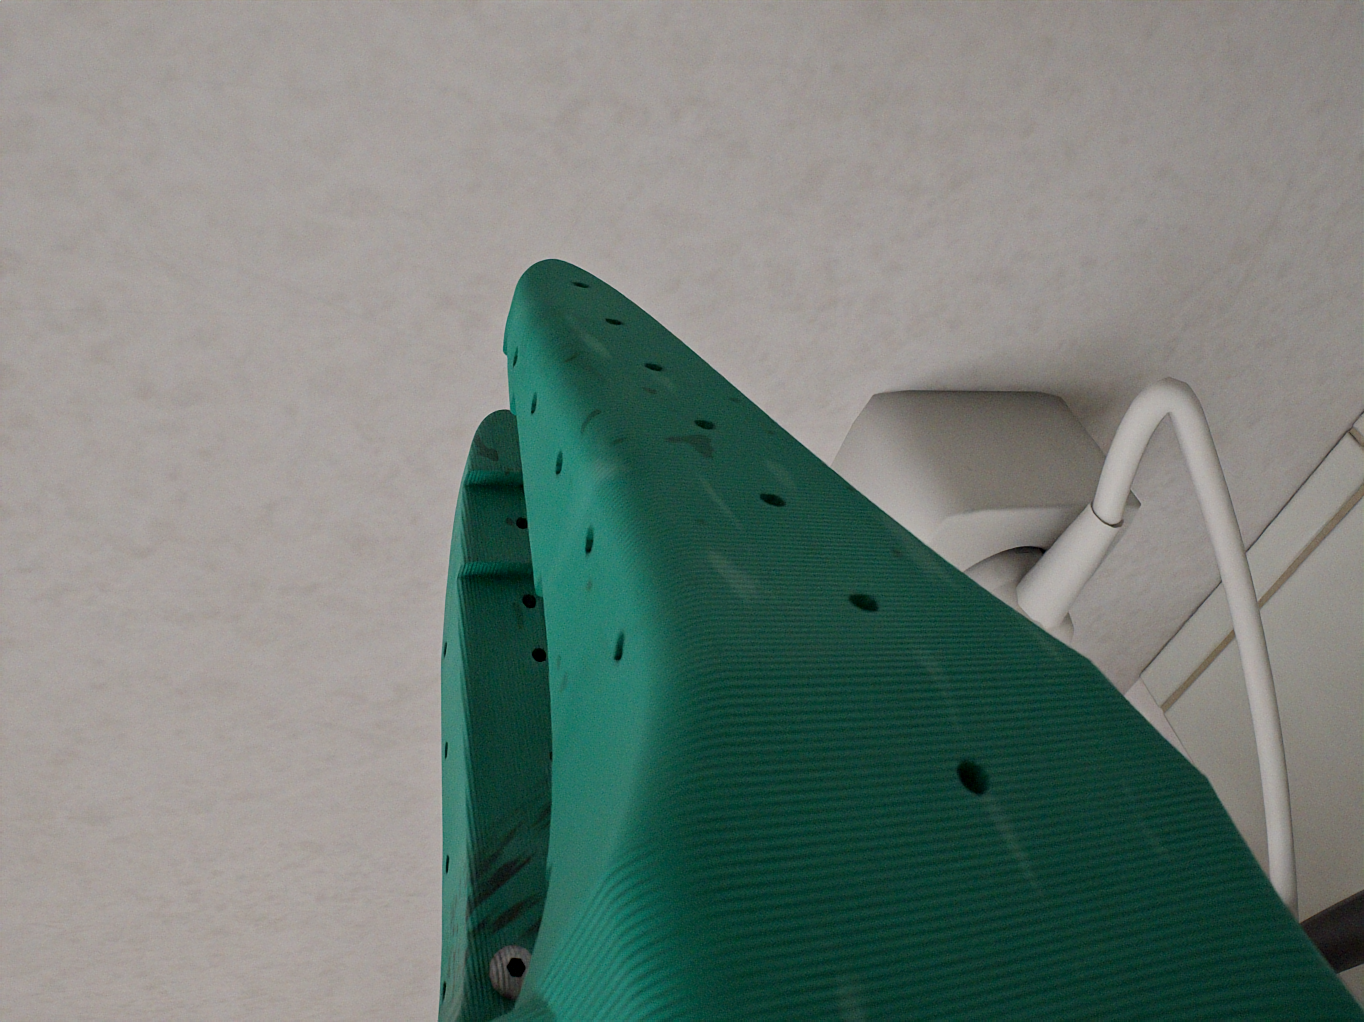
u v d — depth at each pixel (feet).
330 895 1.235
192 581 0.809
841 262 0.771
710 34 0.618
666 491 0.183
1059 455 0.879
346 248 0.647
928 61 0.673
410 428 0.764
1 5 0.497
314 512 0.795
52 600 0.781
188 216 0.604
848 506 0.194
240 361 0.683
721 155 0.678
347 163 0.609
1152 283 0.888
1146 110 0.752
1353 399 1.134
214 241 0.619
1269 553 1.270
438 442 0.781
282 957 1.325
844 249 0.763
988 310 0.852
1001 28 0.671
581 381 0.231
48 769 0.922
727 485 0.191
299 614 0.870
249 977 1.345
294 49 0.557
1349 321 1.023
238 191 0.602
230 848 1.099
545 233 0.681
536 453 0.247
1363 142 0.843
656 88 0.632
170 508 0.752
